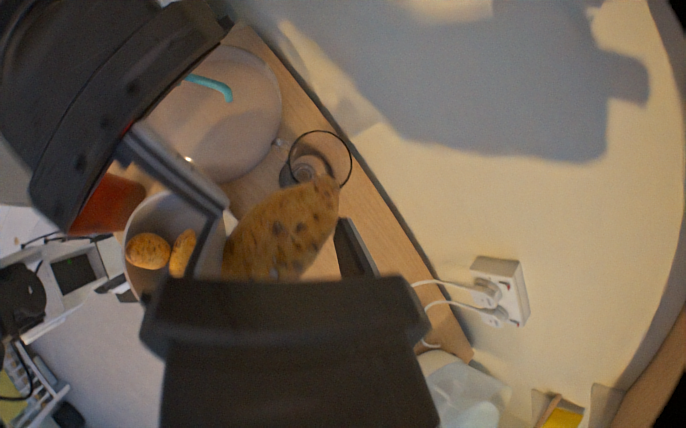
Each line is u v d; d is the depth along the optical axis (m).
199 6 0.058
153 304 0.059
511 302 0.260
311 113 0.412
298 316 0.065
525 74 0.125
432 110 0.245
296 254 0.123
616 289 0.099
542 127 0.140
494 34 0.125
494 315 0.283
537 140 0.151
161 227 0.312
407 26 0.188
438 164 0.295
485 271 0.290
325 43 0.304
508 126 0.173
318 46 0.321
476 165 0.239
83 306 0.775
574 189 0.134
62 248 0.259
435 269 0.490
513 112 0.159
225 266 0.122
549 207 0.172
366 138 0.399
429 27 0.170
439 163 0.292
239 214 0.364
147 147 0.070
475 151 0.228
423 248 0.480
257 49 0.387
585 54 0.066
